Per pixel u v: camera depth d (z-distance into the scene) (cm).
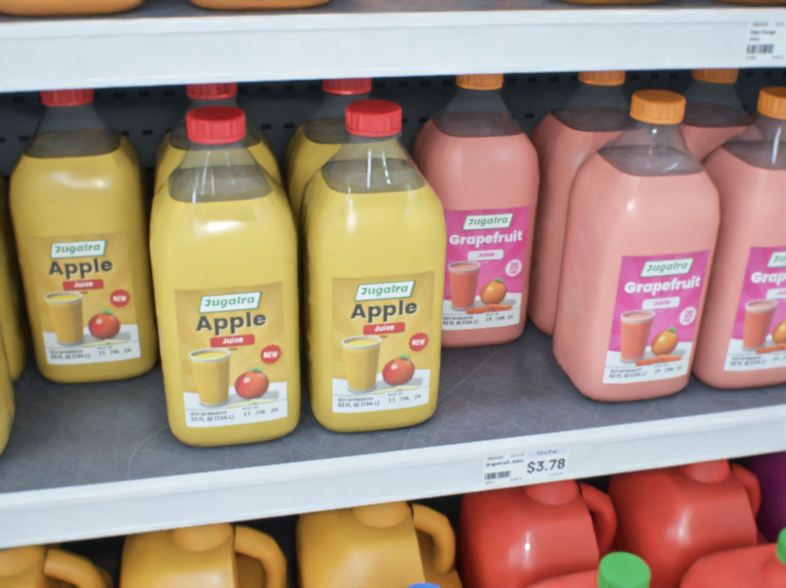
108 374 78.9
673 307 74.7
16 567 76.6
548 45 62.6
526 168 79.1
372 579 80.4
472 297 83.2
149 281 78.1
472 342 85.5
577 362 78.6
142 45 57.0
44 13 58.7
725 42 65.2
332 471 69.7
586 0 66.1
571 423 76.2
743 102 135.0
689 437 76.4
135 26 56.2
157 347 81.4
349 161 72.2
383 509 82.9
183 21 56.7
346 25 58.9
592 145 80.1
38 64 56.2
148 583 78.0
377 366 71.1
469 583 91.0
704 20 63.9
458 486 73.4
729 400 79.7
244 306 66.5
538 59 62.9
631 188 70.7
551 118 84.1
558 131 82.1
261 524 114.4
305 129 79.0
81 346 77.2
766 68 133.2
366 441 73.5
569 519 85.0
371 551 81.2
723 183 75.3
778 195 72.6
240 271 65.3
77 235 72.9
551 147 82.0
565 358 80.9
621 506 93.5
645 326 75.0
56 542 85.1
